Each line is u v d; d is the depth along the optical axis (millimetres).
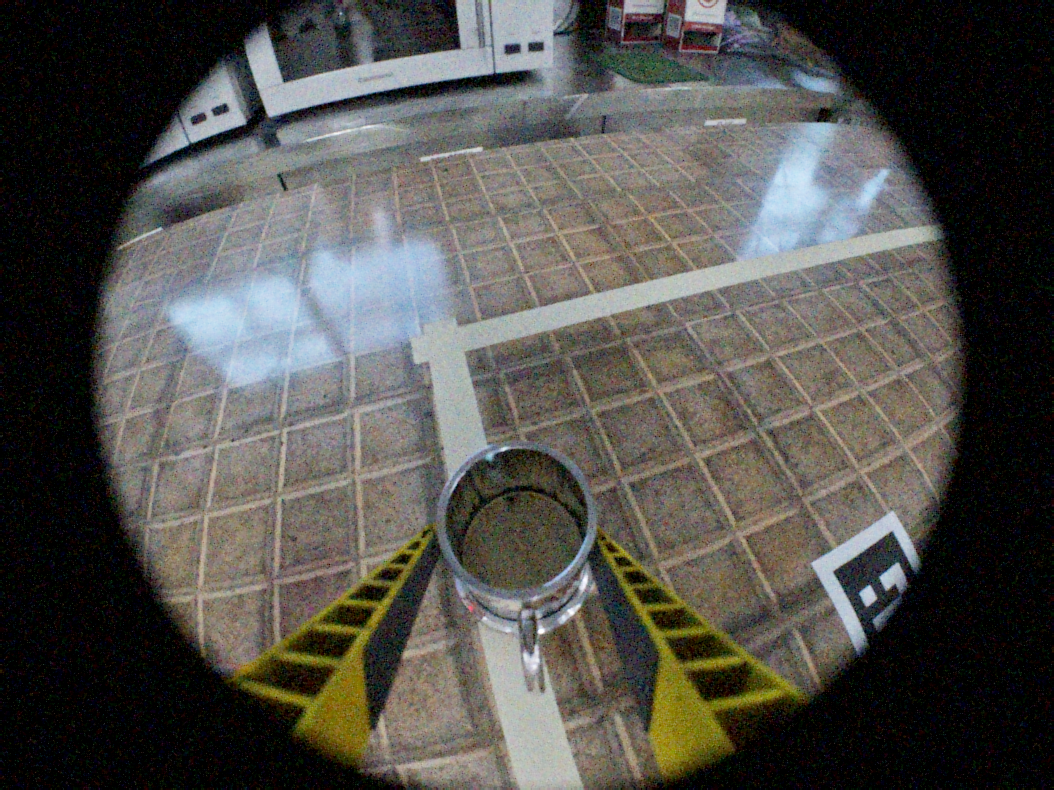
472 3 544
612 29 888
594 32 978
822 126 543
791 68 813
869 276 308
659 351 260
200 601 167
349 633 67
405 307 293
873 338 264
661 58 767
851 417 224
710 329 272
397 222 368
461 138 628
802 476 203
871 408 227
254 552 185
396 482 209
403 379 251
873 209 382
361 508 200
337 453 220
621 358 258
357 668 60
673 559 181
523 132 651
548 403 237
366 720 61
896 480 197
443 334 275
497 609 141
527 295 298
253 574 178
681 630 71
